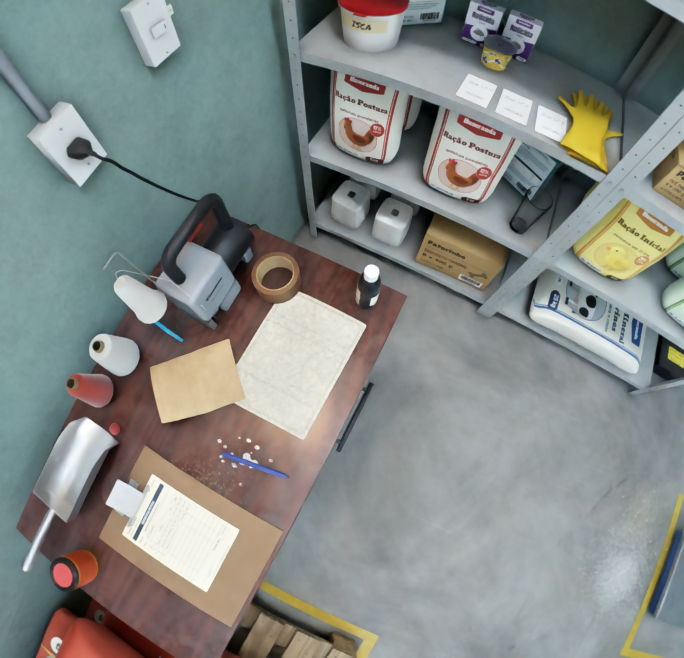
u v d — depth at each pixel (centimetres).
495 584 127.2
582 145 69.5
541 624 120.8
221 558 61.8
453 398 149.7
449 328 158.3
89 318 71.8
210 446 68.3
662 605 110.7
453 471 141.2
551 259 104.6
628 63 73.1
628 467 138.8
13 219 45.3
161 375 69.4
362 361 72.9
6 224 44.5
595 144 69.8
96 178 57.4
